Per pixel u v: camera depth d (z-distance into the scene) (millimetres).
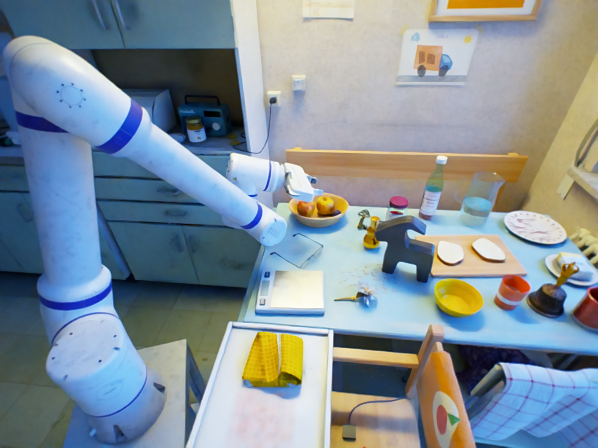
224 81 1496
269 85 1502
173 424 843
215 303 1884
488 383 727
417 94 1456
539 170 1609
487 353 1092
